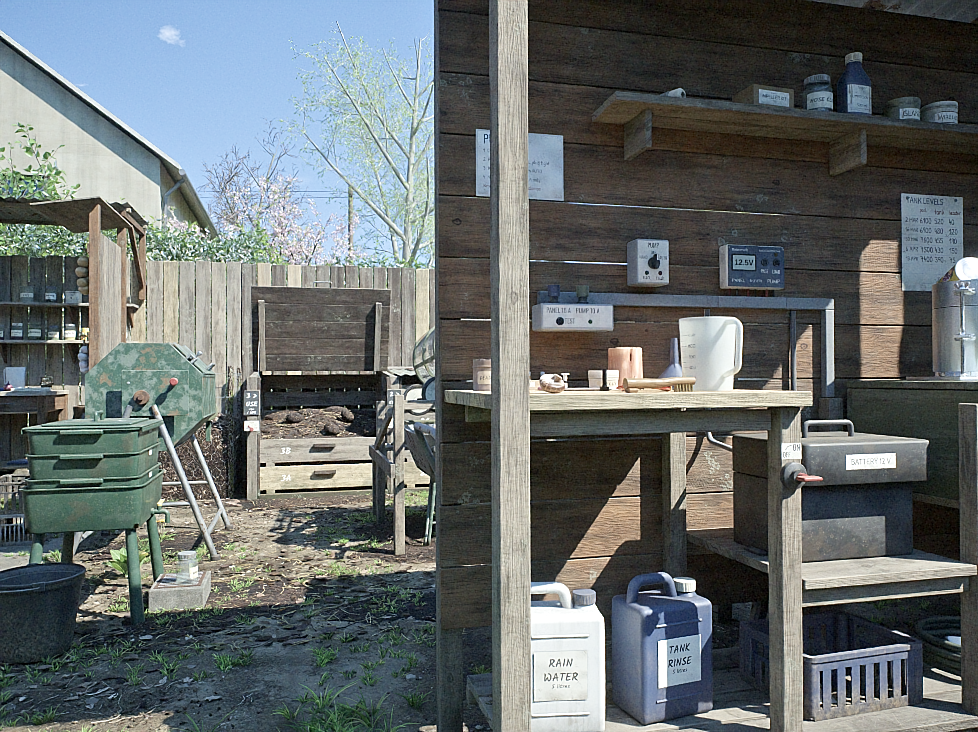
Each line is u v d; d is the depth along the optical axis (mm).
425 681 2203
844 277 2035
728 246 1904
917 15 2106
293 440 5571
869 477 1541
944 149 2096
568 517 1831
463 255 1773
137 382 3594
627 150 1856
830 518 1572
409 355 6880
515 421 1259
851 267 2041
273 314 6003
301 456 5584
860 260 2048
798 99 2005
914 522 2083
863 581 1465
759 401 1383
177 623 2715
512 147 1263
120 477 2724
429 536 3915
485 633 2586
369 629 2653
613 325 1866
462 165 1774
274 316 6010
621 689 1557
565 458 1830
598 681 1455
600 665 1456
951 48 2132
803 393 1407
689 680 1531
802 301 1976
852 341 2039
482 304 1783
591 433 1349
